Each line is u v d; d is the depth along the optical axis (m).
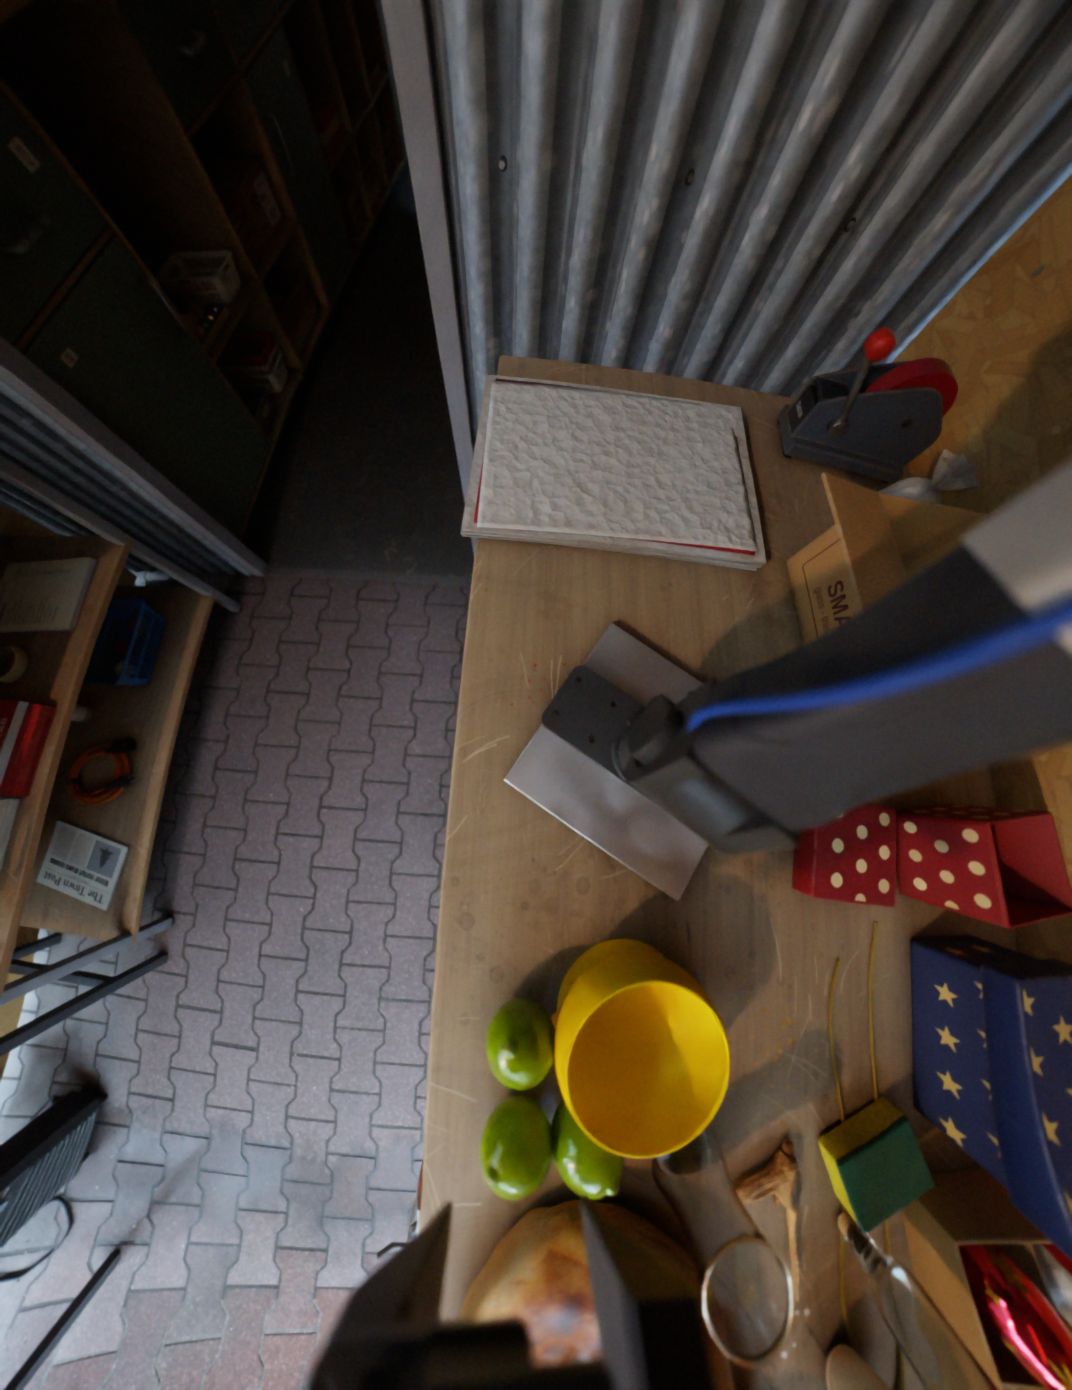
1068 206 0.270
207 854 1.026
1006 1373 0.191
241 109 0.916
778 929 0.280
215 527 1.008
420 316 1.649
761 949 0.275
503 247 0.392
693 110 0.270
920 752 0.088
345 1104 0.891
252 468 1.204
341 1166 0.847
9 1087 0.819
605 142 0.291
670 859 0.280
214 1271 0.760
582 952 0.268
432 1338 0.069
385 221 1.883
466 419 0.633
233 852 1.034
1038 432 0.289
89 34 0.653
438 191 0.333
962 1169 0.238
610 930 0.273
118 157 0.777
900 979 0.274
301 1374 0.728
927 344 0.388
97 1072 0.849
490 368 0.539
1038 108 0.258
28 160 0.529
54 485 0.774
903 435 0.356
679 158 0.300
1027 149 0.278
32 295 0.544
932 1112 0.234
